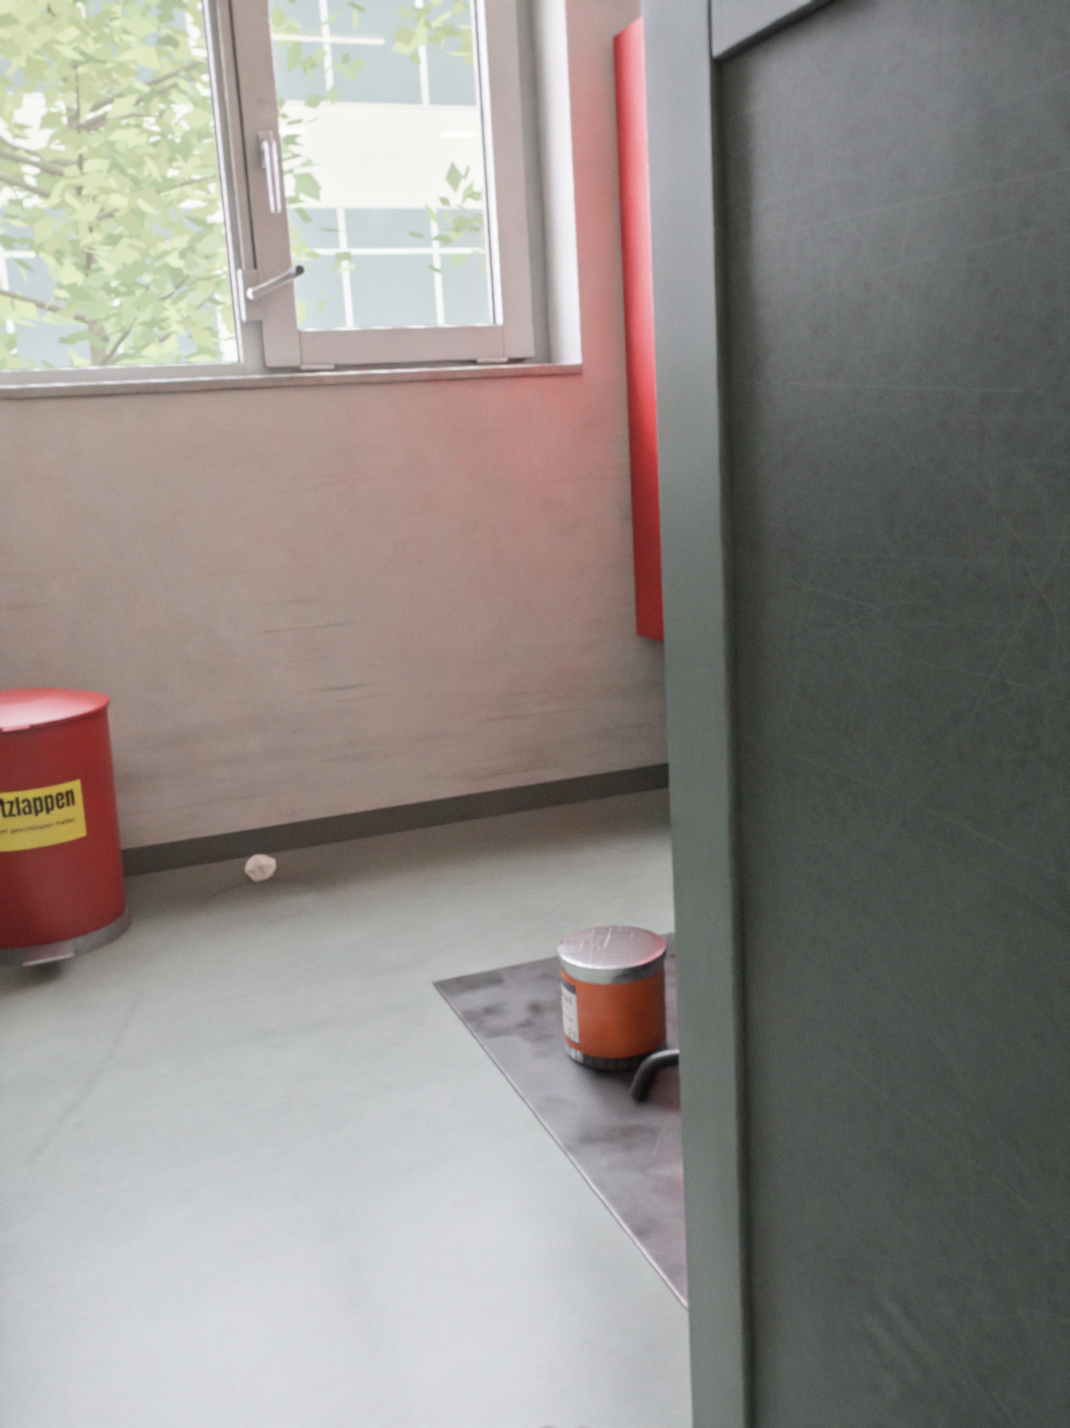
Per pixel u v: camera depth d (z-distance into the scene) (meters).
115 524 2.524
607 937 1.801
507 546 2.820
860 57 0.391
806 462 0.446
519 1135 1.601
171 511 2.556
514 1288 1.318
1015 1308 0.399
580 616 2.912
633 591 2.948
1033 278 0.337
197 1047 1.885
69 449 2.470
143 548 2.550
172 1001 2.046
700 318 0.492
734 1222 0.567
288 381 2.577
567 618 2.901
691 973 0.575
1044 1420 0.393
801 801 0.477
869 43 0.386
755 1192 0.553
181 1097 1.743
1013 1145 0.390
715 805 0.533
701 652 0.527
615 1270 1.337
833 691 0.448
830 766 0.456
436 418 2.713
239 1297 1.329
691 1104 0.593
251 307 2.674
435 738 2.841
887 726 0.422
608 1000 1.715
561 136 2.746
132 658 2.581
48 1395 1.206
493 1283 1.327
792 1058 0.508
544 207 2.879
